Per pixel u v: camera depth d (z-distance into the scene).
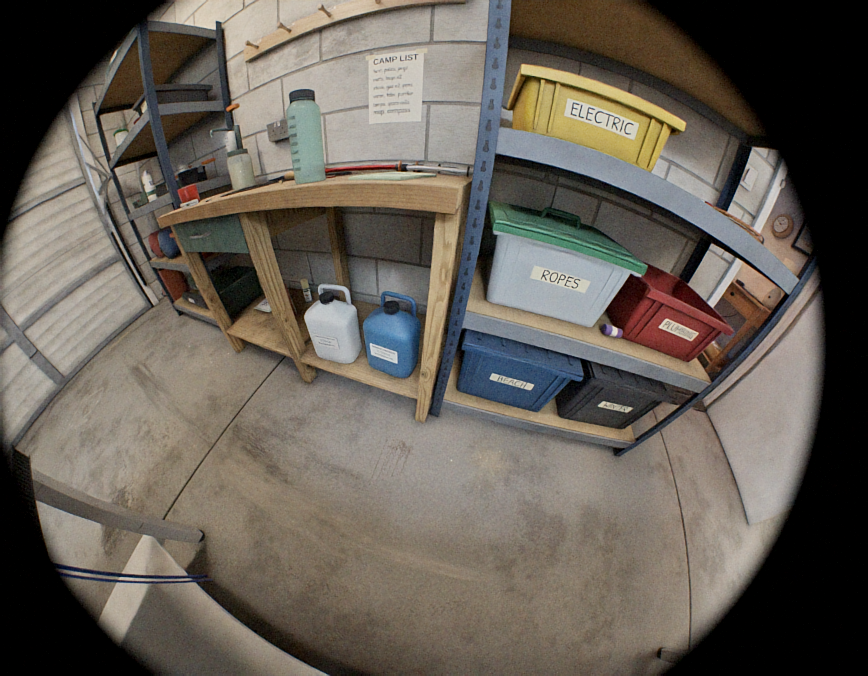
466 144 0.624
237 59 0.464
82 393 0.773
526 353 0.659
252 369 1.104
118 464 0.571
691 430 0.775
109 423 0.700
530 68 0.216
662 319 0.420
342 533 0.608
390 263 1.064
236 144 0.682
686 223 0.434
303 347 0.947
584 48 0.250
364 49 0.444
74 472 0.427
